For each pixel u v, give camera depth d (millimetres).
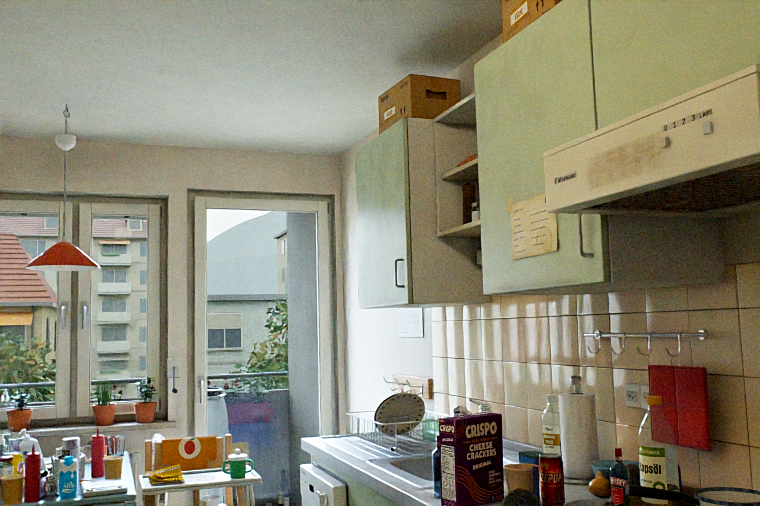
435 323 3197
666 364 1880
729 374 1691
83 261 3235
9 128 3758
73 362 4032
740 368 1662
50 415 3913
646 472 1629
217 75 3064
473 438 1781
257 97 3366
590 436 2023
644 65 1476
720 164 1116
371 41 2745
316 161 4491
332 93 3337
